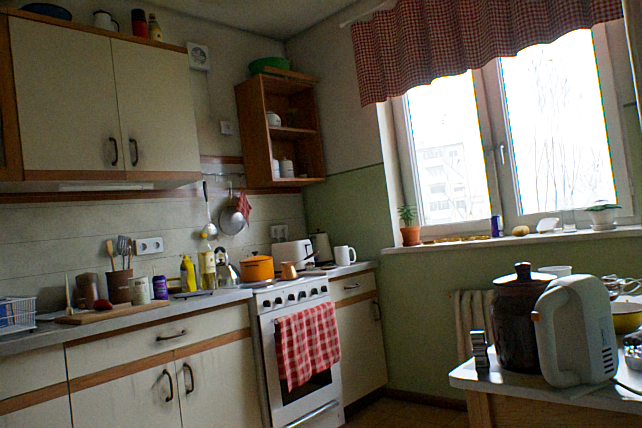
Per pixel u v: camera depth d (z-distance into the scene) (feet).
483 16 7.477
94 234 7.424
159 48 7.532
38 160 6.061
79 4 7.703
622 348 3.301
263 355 7.147
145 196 8.114
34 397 5.015
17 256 6.626
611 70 7.013
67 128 6.367
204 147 9.144
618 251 6.686
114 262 7.600
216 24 9.713
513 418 3.058
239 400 6.883
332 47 10.072
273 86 10.007
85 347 5.445
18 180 5.870
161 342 6.120
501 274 7.860
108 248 7.033
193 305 6.366
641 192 6.458
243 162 9.768
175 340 6.264
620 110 7.028
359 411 9.049
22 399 4.935
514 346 3.054
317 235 9.836
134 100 7.117
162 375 6.078
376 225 9.561
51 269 6.920
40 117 6.139
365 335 9.154
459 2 7.659
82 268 7.235
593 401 2.582
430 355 8.883
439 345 8.739
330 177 10.335
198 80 9.226
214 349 6.680
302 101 10.611
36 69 6.172
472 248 8.182
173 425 6.106
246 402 6.968
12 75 5.959
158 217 8.247
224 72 9.718
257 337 7.182
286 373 7.017
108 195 7.653
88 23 7.774
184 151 7.643
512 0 7.127
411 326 9.133
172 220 8.437
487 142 8.360
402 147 9.570
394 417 8.565
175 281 8.339
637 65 6.250
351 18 9.257
